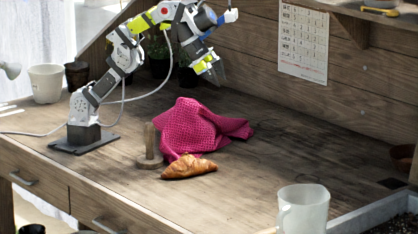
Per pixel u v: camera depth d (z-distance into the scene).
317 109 3.144
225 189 2.652
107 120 3.150
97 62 3.506
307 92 3.161
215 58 2.797
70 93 3.400
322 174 2.742
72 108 2.901
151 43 3.642
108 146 2.944
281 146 2.936
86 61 3.474
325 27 3.033
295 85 3.195
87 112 2.891
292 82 3.202
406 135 2.893
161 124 2.930
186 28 2.734
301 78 3.167
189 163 2.706
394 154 2.823
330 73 3.066
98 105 2.920
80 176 2.741
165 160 2.826
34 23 3.858
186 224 2.458
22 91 4.077
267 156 2.865
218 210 2.532
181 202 2.578
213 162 2.826
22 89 4.074
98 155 2.878
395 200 2.585
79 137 2.921
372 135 2.993
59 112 3.222
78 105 2.891
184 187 2.666
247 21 3.297
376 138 2.984
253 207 2.547
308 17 3.077
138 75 3.583
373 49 2.913
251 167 2.790
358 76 2.982
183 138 2.862
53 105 3.286
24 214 4.357
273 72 3.259
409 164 2.717
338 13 2.797
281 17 3.167
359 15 2.660
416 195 2.606
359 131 3.030
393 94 2.895
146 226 2.533
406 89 2.854
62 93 3.400
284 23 3.163
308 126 3.091
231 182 2.695
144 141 2.980
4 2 4.023
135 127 3.091
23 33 3.951
